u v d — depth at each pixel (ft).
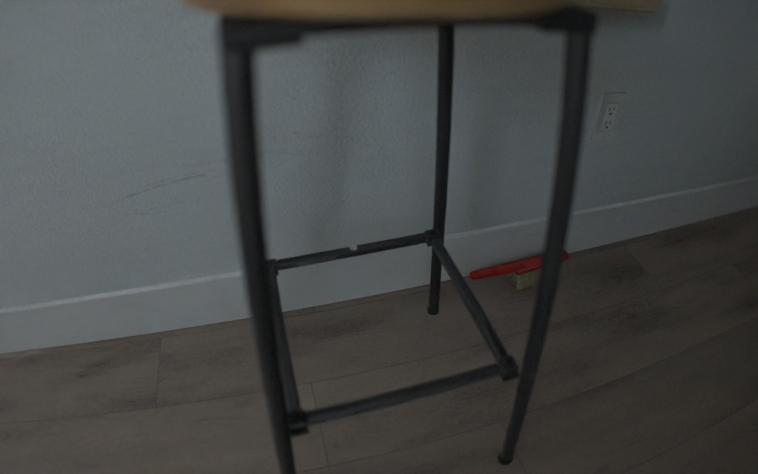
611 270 3.480
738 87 2.991
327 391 2.712
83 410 2.522
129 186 2.348
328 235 2.933
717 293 3.193
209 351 2.948
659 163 3.310
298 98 2.294
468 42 2.306
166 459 2.310
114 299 2.768
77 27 1.755
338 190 2.729
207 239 2.715
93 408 2.541
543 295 1.476
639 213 3.581
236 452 2.373
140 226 2.529
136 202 2.423
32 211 2.259
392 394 1.729
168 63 1.996
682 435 2.281
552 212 1.288
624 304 3.177
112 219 2.447
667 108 2.948
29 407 2.496
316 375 2.807
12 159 2.037
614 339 2.923
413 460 2.336
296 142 2.455
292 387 1.759
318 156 2.546
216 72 2.092
